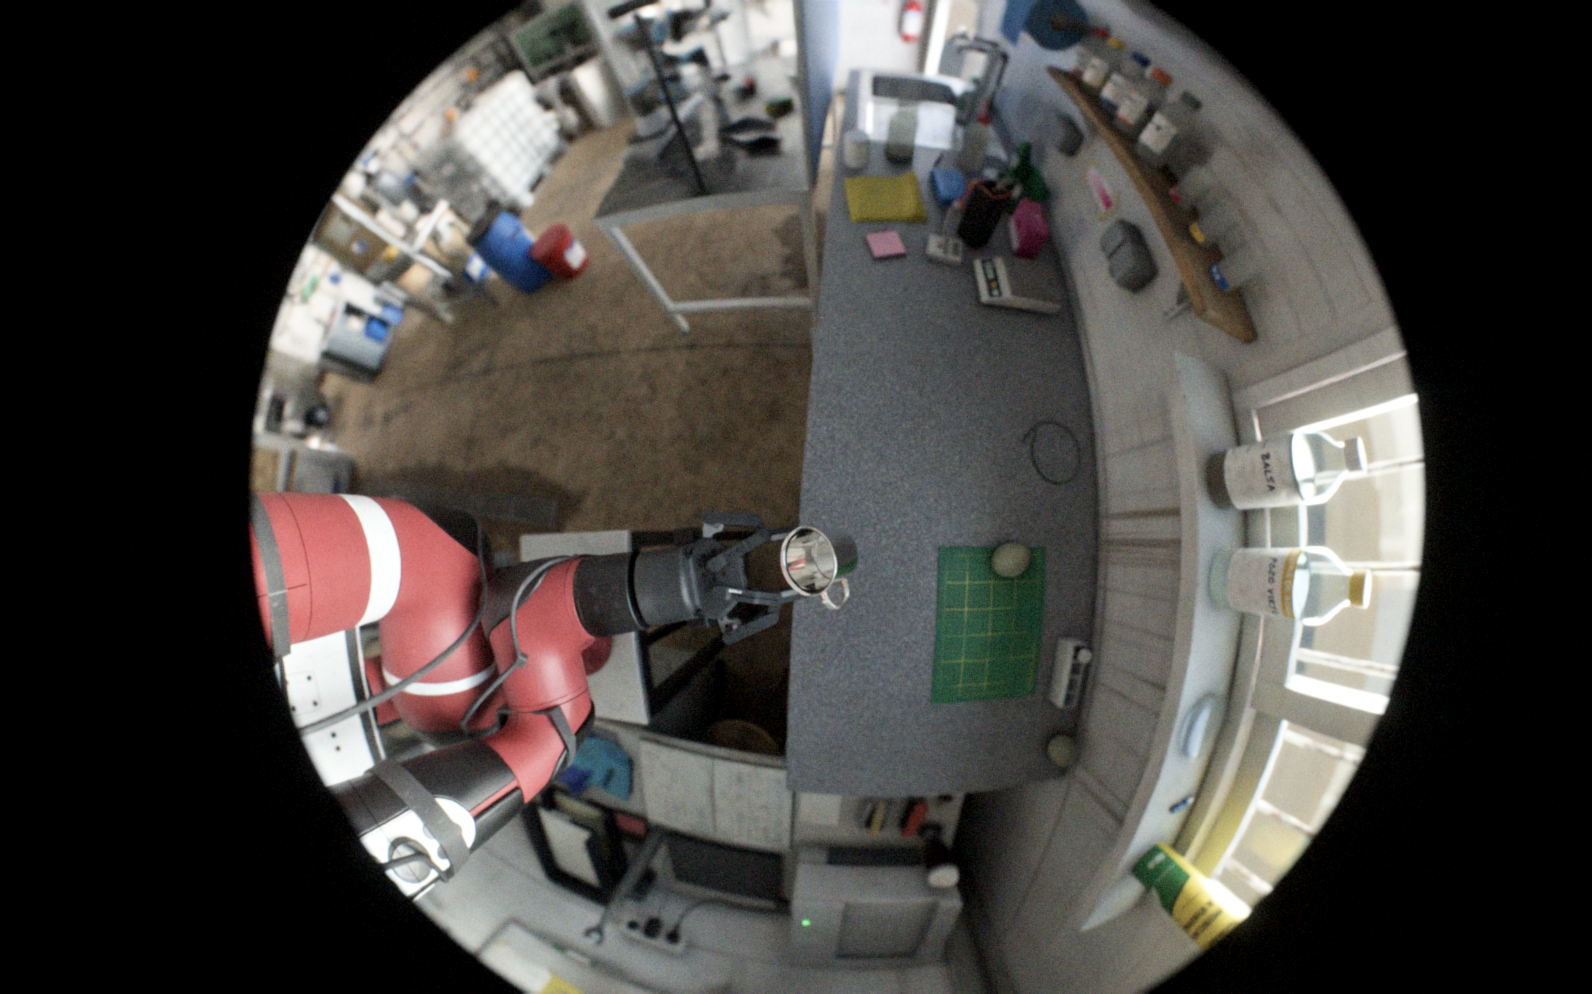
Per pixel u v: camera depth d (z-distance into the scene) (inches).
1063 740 17.81
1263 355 7.99
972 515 21.45
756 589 12.20
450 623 7.38
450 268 45.53
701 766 24.42
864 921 16.48
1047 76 16.16
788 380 60.12
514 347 63.55
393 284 39.50
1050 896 13.67
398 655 5.51
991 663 20.12
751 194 30.18
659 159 31.67
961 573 20.91
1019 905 16.18
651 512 57.61
